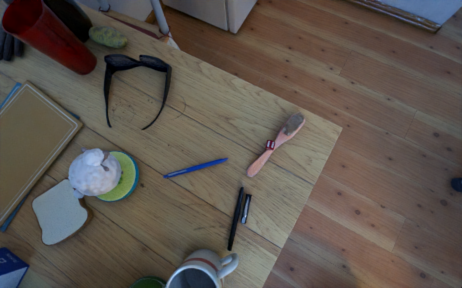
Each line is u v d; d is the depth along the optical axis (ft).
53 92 1.613
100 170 1.099
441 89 3.712
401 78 3.827
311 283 3.261
